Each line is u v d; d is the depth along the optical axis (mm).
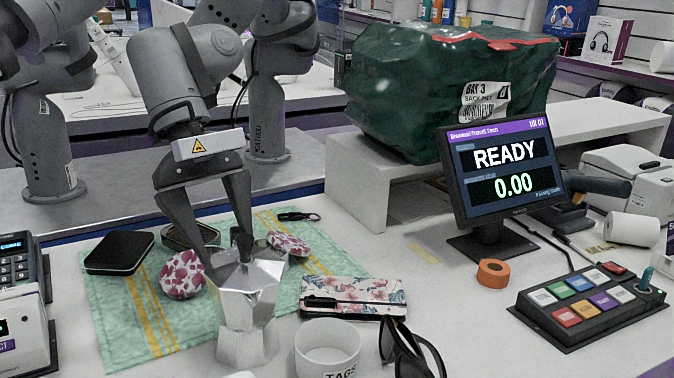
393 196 1154
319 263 887
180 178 641
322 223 1028
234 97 1658
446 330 746
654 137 1376
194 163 656
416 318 768
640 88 2458
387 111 909
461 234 1008
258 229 988
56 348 679
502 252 939
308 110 1756
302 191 1245
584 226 1040
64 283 815
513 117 926
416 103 900
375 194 965
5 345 616
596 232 1037
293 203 1105
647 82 2413
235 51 707
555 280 811
